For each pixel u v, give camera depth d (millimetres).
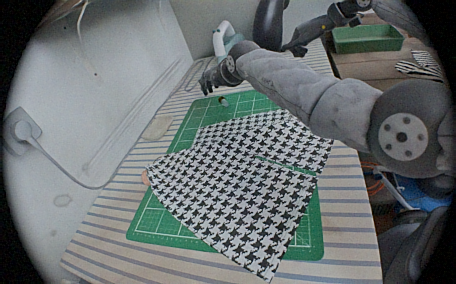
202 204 375
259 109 539
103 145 536
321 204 316
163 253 332
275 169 384
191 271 299
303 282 248
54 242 390
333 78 230
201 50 980
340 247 264
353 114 185
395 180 912
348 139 208
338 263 251
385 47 606
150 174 444
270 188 358
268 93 301
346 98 195
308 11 755
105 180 537
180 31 917
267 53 312
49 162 397
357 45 633
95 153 511
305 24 501
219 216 348
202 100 666
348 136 204
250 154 430
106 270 334
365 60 611
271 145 427
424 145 133
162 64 790
